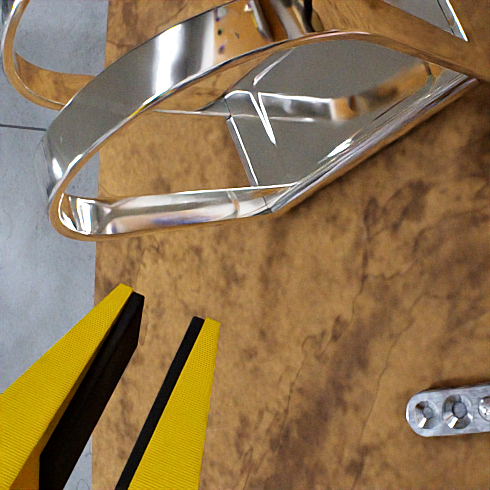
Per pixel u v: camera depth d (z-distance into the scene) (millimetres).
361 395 237
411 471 228
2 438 79
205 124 266
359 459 239
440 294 218
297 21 121
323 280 242
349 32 126
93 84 122
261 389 261
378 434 234
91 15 1571
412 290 224
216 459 277
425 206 219
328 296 242
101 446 316
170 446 85
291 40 119
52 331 1738
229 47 117
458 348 216
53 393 87
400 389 229
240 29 118
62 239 1685
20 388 86
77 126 125
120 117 119
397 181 224
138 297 107
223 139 262
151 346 292
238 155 259
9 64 152
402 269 225
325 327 243
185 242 276
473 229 210
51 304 1731
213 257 269
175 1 270
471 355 214
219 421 274
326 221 240
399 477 231
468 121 208
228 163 261
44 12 1667
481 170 207
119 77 120
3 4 138
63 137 127
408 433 228
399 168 223
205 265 272
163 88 117
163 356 288
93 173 1603
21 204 1771
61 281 1700
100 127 121
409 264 224
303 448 252
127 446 306
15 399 84
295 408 253
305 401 250
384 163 226
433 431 216
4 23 139
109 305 103
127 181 292
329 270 241
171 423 88
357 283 235
